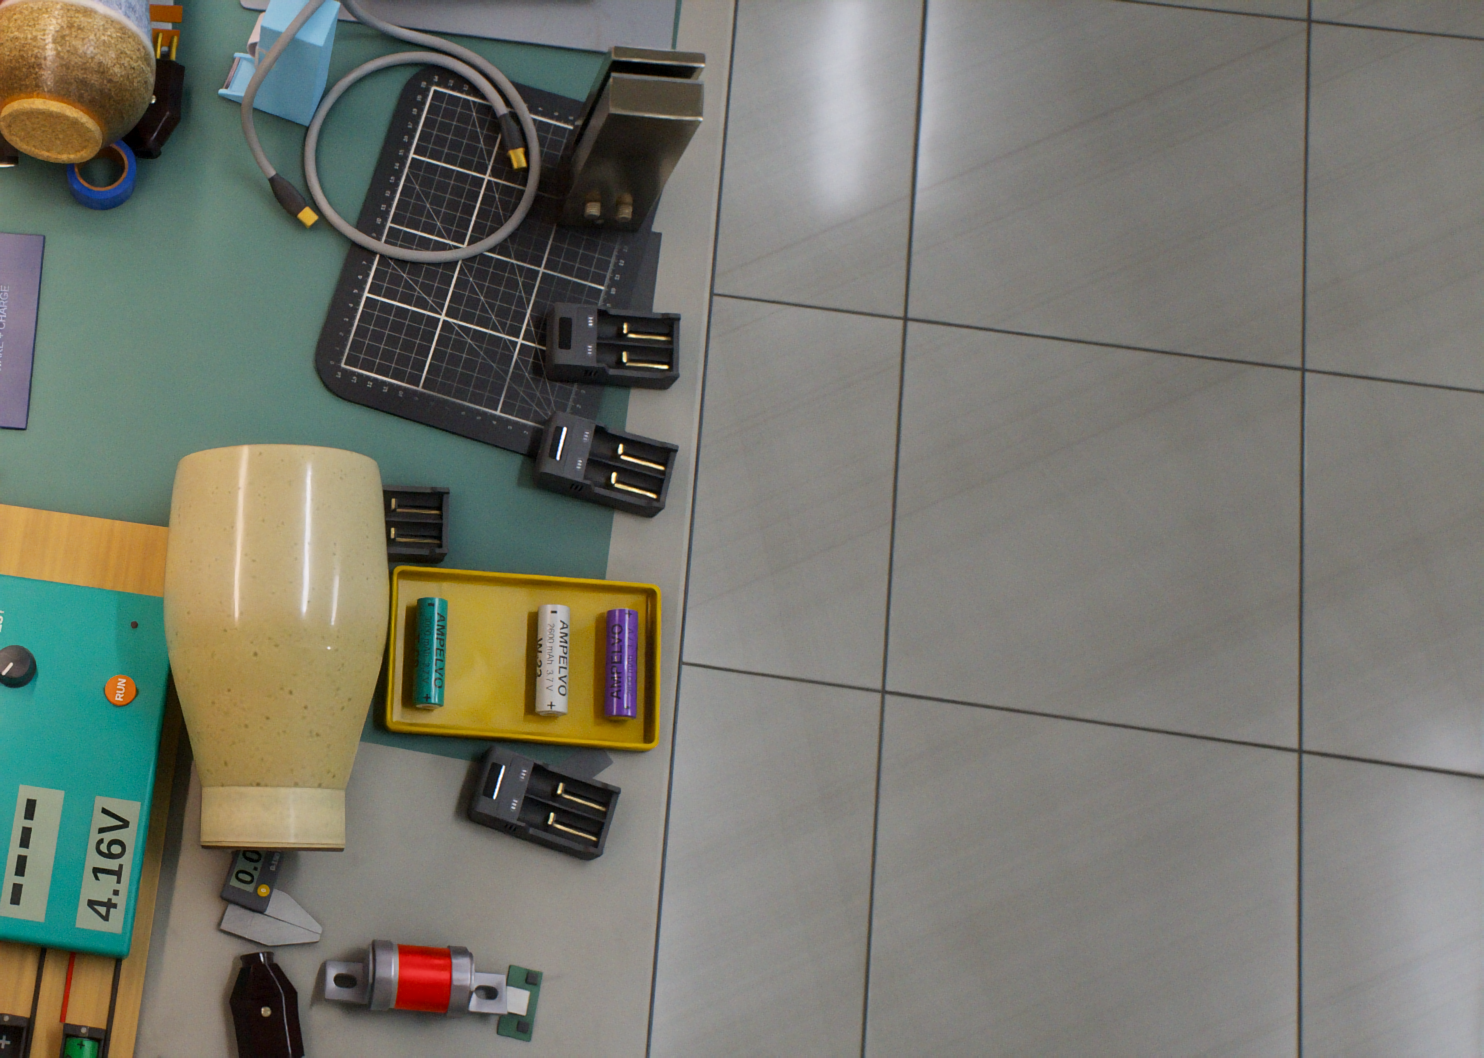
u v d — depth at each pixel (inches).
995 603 76.99
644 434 46.81
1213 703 75.88
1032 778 75.31
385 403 46.98
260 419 47.08
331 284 47.88
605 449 46.40
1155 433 78.55
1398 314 79.58
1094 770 75.34
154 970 43.99
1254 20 82.81
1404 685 75.93
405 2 49.55
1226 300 79.84
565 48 49.23
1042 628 76.72
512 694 45.23
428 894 44.28
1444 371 78.96
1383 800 74.88
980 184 81.27
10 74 44.94
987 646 76.59
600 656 45.41
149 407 47.20
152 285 47.96
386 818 44.71
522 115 48.45
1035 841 74.73
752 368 79.53
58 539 46.21
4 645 44.40
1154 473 78.15
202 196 48.51
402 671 45.41
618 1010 43.59
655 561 46.05
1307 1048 72.75
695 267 47.81
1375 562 77.12
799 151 81.79
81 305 47.87
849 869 74.60
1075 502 77.91
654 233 48.04
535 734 44.98
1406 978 73.29
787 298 80.22
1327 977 73.35
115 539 46.18
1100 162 81.40
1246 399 78.82
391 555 45.76
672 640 45.59
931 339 79.68
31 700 44.08
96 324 47.74
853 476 78.35
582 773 44.87
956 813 75.04
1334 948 73.60
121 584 45.91
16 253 48.11
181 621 41.87
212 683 41.34
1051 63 82.52
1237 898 74.09
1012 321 79.80
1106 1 83.16
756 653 76.69
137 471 46.82
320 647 40.81
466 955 42.61
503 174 48.36
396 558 45.89
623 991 43.69
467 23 49.37
